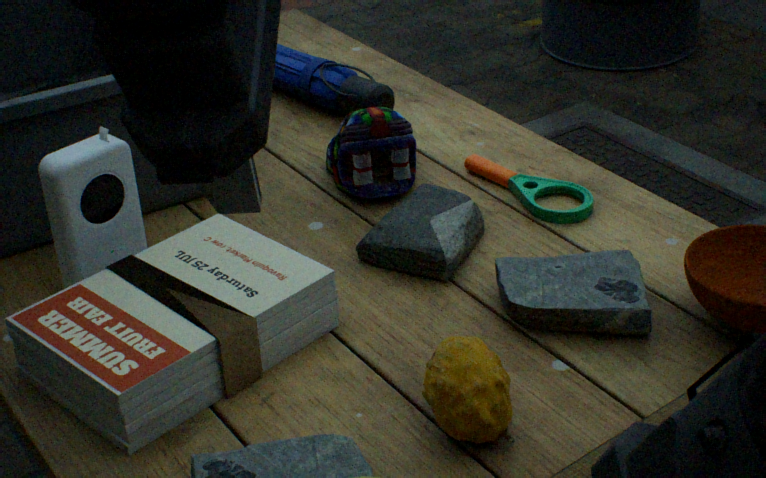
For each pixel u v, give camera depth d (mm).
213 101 468
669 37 3414
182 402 883
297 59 1373
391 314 1001
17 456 2115
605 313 944
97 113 1091
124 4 419
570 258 1008
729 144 3010
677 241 1079
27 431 895
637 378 911
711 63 3452
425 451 851
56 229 1004
